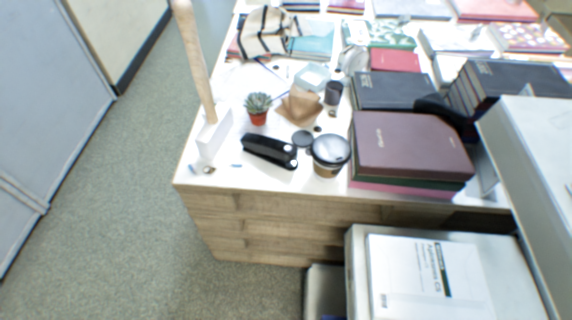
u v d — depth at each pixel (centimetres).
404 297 54.6
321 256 99.9
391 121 67.9
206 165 70.0
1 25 100.0
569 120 32.0
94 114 150.9
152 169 139.4
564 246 24.3
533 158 28.9
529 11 109.8
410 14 100.9
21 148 111.3
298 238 88.1
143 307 103.4
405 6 114.9
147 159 143.0
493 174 62.0
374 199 65.4
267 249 99.8
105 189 132.6
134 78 180.6
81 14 135.4
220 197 70.9
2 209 105.4
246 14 107.7
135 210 126.4
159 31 208.2
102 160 142.5
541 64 69.3
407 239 61.4
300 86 87.7
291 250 99.6
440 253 59.6
